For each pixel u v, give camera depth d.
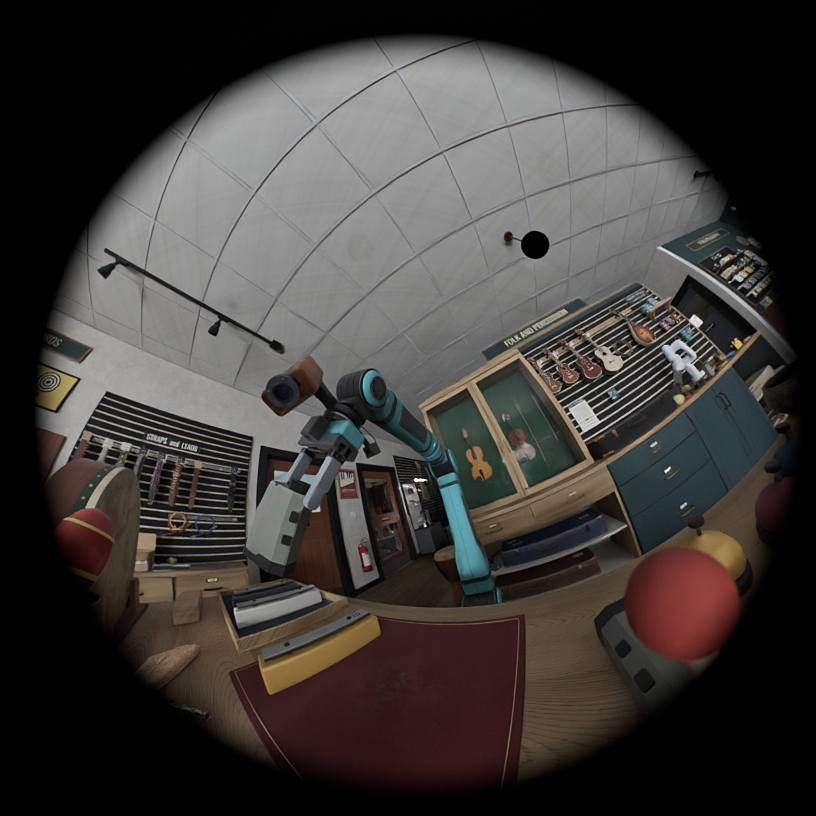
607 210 0.726
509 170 0.611
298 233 0.793
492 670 0.079
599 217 0.825
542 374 1.521
